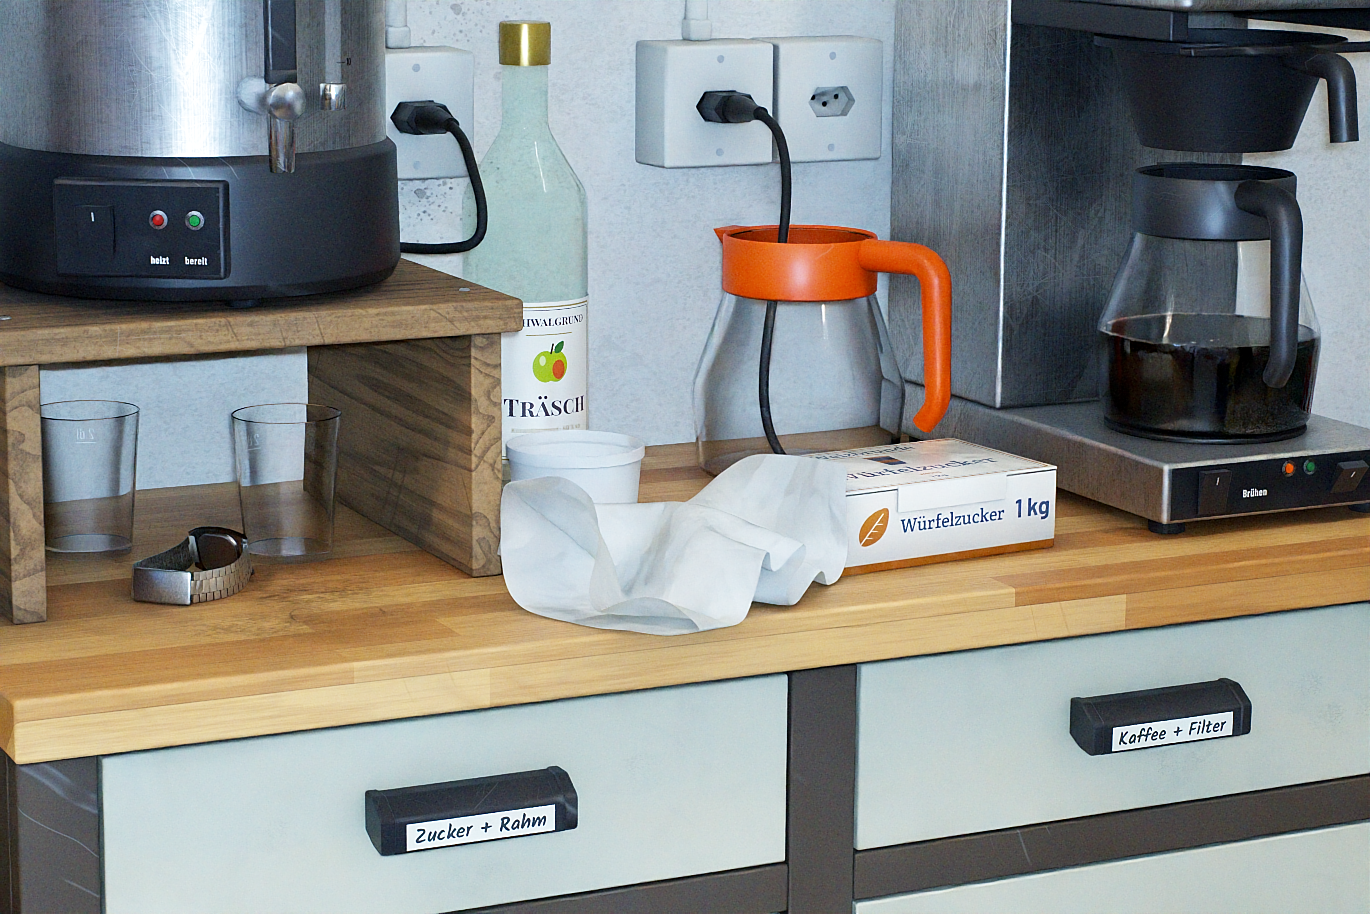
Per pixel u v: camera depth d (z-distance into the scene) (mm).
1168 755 2059
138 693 1702
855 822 1967
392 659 1764
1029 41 2192
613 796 1885
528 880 1871
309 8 1849
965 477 1997
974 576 1964
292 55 1792
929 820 1987
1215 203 2101
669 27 2313
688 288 2358
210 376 2208
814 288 2191
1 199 1891
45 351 1795
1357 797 2134
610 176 2314
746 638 1859
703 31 2306
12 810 1736
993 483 2007
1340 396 2639
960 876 2004
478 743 1840
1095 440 2131
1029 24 2162
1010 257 2216
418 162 2195
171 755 1759
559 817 1841
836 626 1885
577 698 1868
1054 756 2019
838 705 1942
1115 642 2024
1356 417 2650
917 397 2331
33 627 1823
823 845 1956
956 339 2275
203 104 1830
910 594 1917
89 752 1696
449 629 1827
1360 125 2598
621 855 1895
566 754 1867
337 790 1807
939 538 1994
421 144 2194
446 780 1836
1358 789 2133
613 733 1878
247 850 1789
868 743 1957
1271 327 2060
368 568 1971
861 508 1958
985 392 2245
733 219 2364
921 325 2317
